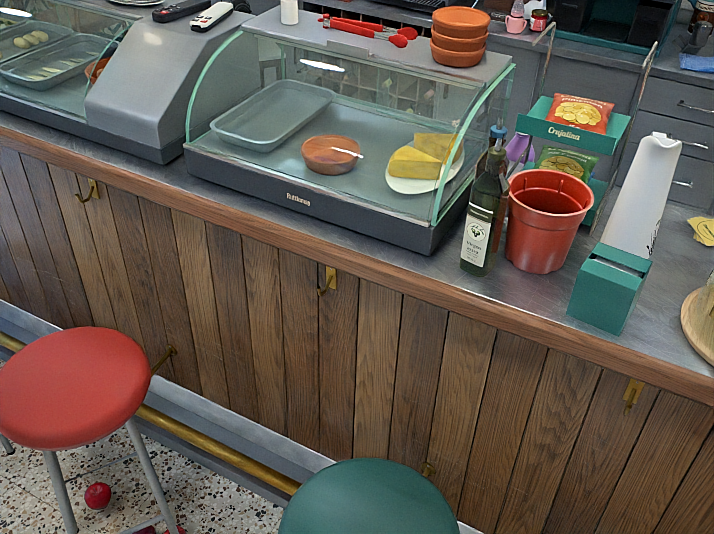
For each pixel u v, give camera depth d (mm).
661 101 2706
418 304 1564
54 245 2215
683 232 1485
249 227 1485
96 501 2043
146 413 2106
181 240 1868
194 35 1627
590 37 2798
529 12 2955
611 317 1211
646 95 2721
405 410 1804
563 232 1282
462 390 1653
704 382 1149
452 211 1413
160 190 1567
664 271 1376
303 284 1721
